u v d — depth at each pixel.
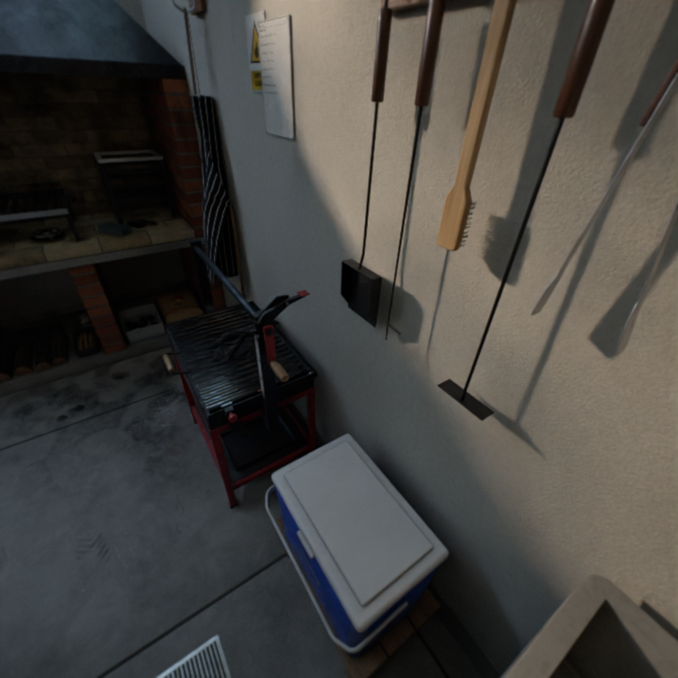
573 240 0.532
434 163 0.698
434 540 0.948
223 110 1.512
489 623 1.020
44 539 1.427
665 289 0.459
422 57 0.576
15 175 2.040
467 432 0.853
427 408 0.956
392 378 1.054
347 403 1.368
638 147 0.402
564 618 0.562
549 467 0.689
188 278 2.901
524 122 0.539
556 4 0.463
